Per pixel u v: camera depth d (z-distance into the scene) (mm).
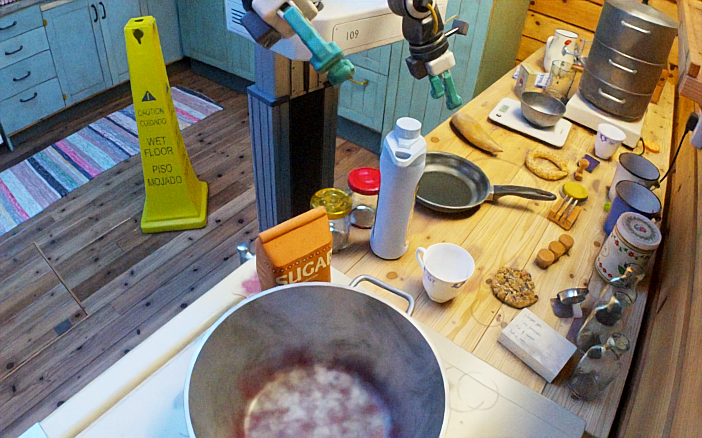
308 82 1073
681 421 392
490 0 1602
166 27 2954
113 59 2736
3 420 1221
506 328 678
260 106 1069
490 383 578
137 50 1500
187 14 2860
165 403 531
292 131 1124
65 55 2442
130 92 3013
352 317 550
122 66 2827
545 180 1034
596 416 583
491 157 1092
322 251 576
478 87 1884
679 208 879
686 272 638
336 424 524
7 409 1254
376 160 2469
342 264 801
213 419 452
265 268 567
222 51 2818
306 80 1065
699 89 291
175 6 2924
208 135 2590
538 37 2069
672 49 1655
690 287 595
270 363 561
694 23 490
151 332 1568
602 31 1107
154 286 1732
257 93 1053
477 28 1703
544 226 905
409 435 471
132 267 1797
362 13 722
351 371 578
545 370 626
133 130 2607
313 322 560
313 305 549
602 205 974
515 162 1083
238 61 2775
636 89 1104
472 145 1129
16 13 2047
